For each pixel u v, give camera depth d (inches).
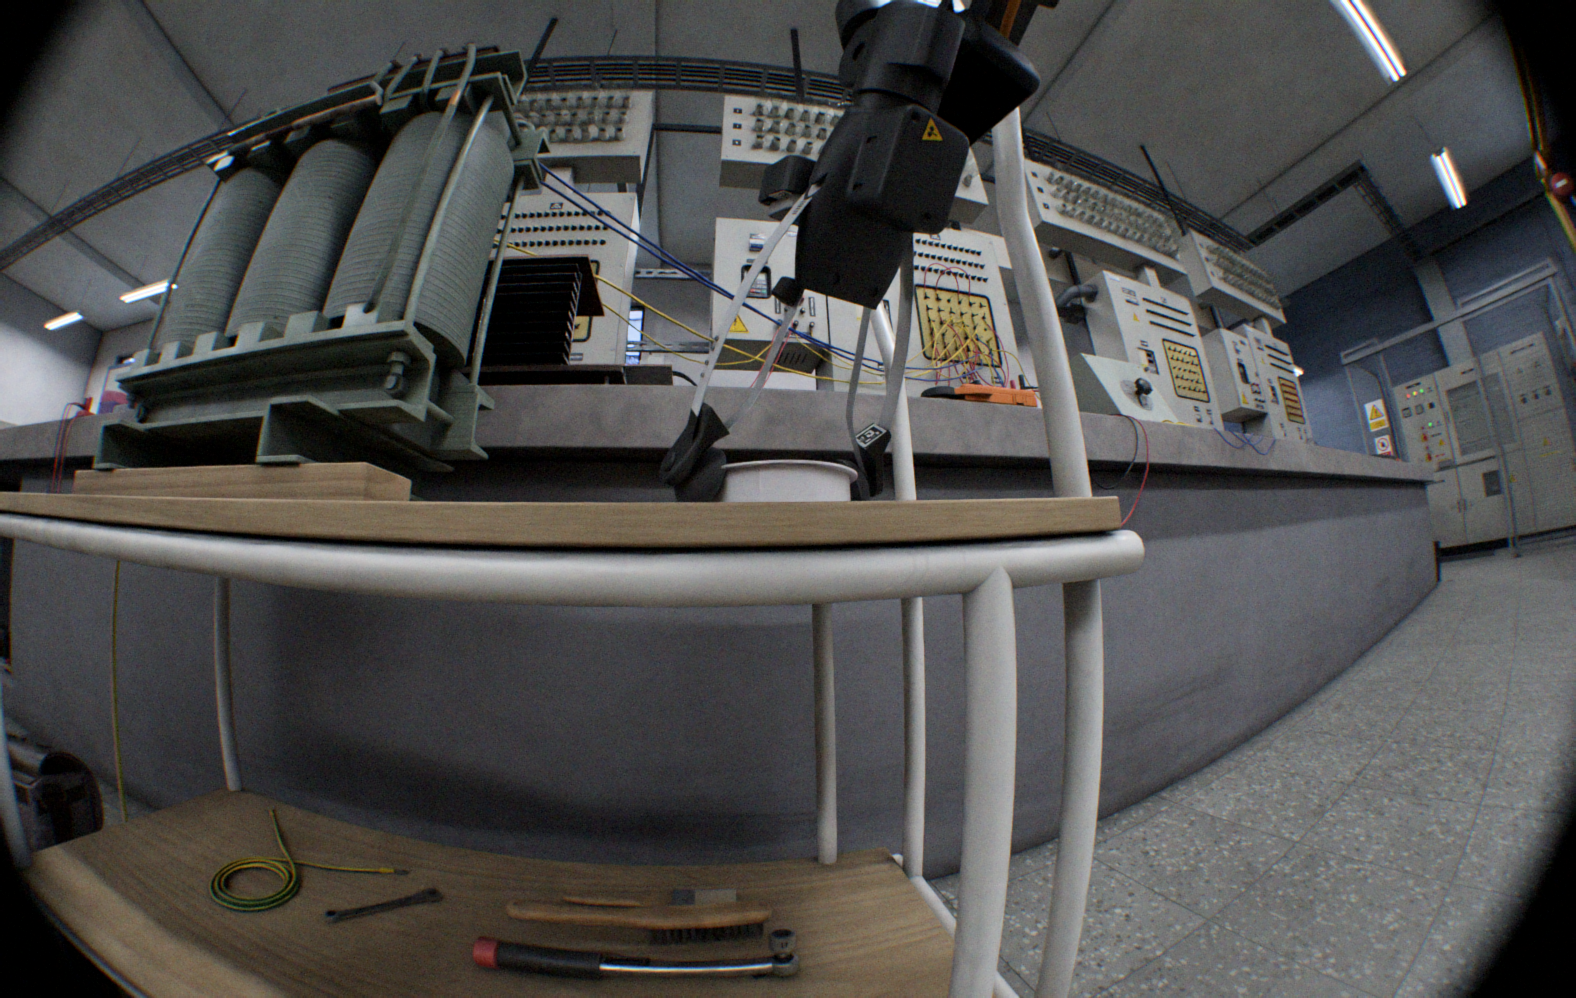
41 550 14.14
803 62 100.79
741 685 27.42
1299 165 94.87
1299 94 71.09
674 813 25.03
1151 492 36.53
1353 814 16.02
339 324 12.63
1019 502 8.49
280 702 20.73
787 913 15.97
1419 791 13.27
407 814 21.44
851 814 26.85
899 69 7.13
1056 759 30.03
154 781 15.30
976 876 7.13
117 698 15.56
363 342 11.81
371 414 12.02
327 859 13.35
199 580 20.45
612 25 84.93
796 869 19.52
